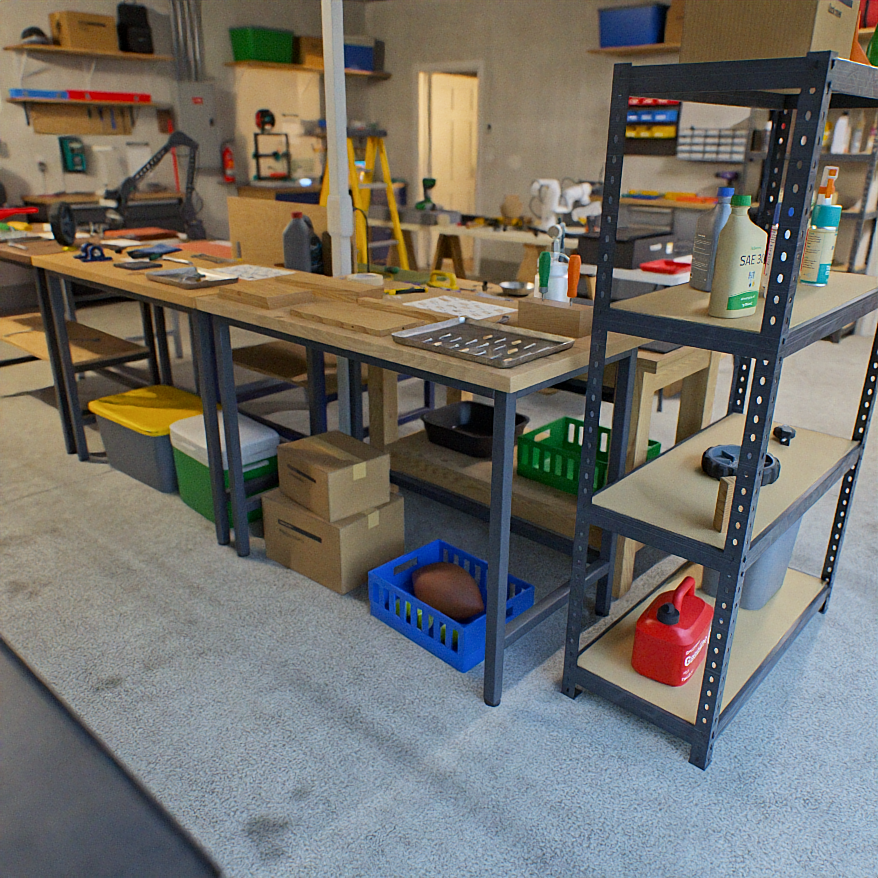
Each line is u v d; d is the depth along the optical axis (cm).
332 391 308.0
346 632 226.3
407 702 198.5
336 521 240.3
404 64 806.6
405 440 306.2
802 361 512.2
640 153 660.0
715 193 626.9
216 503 267.8
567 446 293.7
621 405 210.4
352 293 229.3
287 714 194.0
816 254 187.5
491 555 182.3
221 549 271.0
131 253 312.4
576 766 178.9
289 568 259.1
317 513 243.3
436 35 769.6
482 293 291.6
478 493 278.7
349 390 288.1
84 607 236.9
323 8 251.7
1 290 626.3
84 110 636.6
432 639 215.1
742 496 153.5
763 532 168.3
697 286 183.3
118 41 644.6
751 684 192.1
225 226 762.8
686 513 176.1
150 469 312.0
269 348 366.0
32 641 220.8
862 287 189.2
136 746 183.3
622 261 395.4
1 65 586.5
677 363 219.8
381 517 250.3
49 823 67.1
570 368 176.5
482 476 274.3
